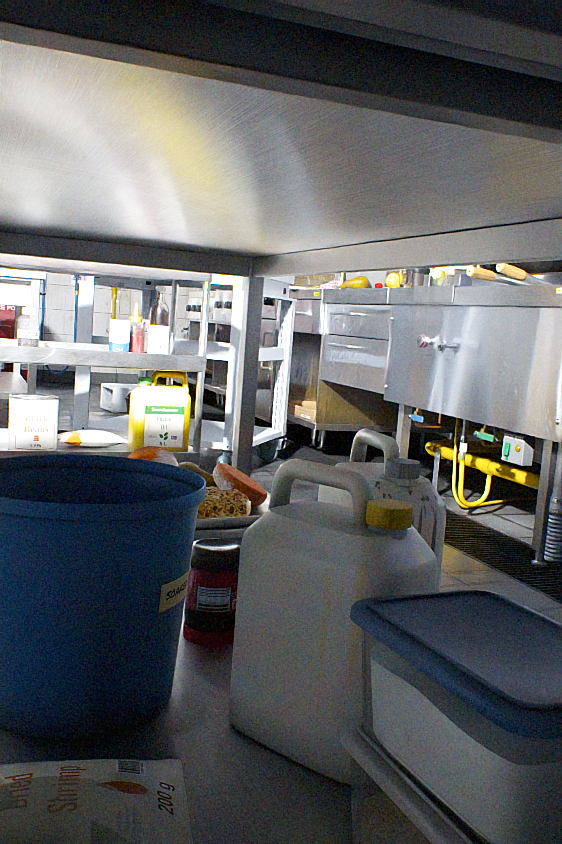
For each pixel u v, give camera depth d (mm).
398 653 583
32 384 3864
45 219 1384
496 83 352
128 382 7005
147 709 859
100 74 495
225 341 5175
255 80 327
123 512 776
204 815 707
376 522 777
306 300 3768
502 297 2405
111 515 771
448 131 570
